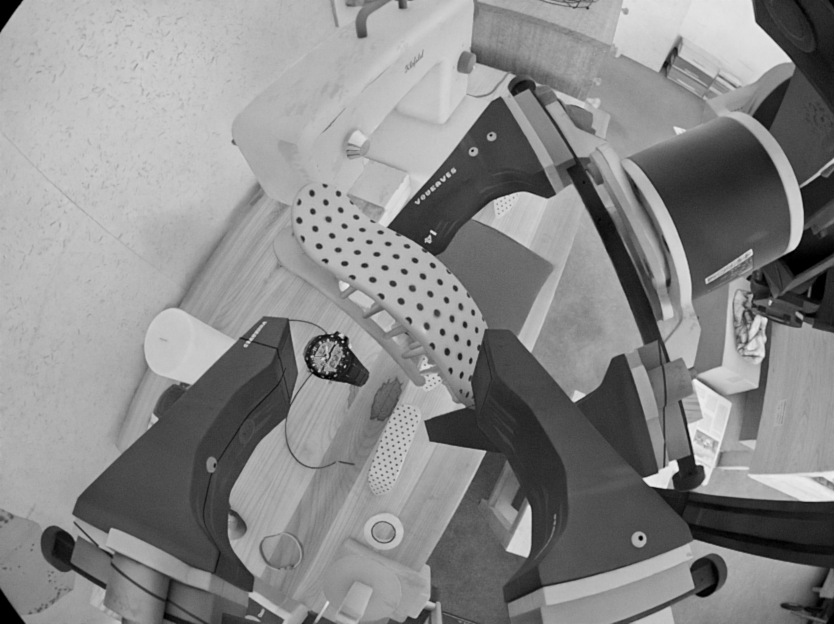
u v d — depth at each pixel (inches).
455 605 36.62
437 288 5.27
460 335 5.33
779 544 6.33
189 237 18.71
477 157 5.31
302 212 4.92
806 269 4.51
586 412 4.16
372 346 18.16
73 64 6.47
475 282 19.19
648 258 3.56
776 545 6.46
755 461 29.36
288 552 14.63
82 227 11.09
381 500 15.68
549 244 19.98
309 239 4.97
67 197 9.60
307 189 4.97
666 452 3.57
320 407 17.16
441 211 5.78
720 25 49.98
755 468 28.74
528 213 20.67
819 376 23.18
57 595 9.16
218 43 13.06
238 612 2.05
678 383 3.29
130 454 2.40
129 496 2.08
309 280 5.43
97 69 7.80
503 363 4.03
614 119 63.67
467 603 36.69
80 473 13.84
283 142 9.33
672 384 3.32
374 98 11.20
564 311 49.71
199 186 17.64
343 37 11.01
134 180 13.07
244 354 3.68
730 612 30.27
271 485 15.81
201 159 16.76
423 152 18.58
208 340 13.28
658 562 2.13
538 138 4.84
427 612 36.29
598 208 4.61
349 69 10.11
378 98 11.42
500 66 29.67
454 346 5.21
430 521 15.32
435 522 15.30
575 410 3.53
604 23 23.13
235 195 20.98
